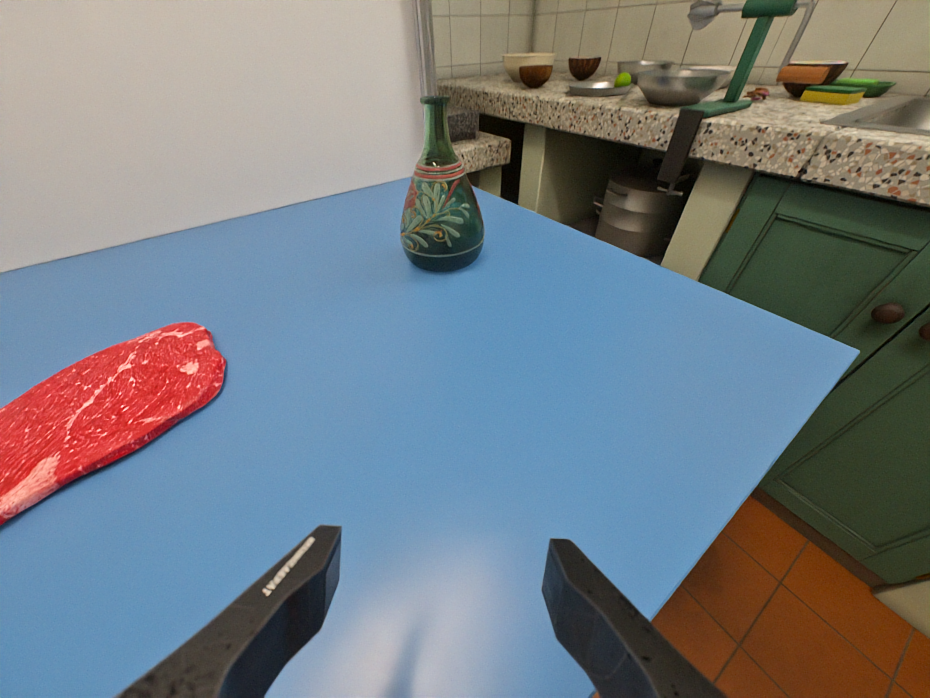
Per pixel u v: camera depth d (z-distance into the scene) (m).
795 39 0.594
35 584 0.229
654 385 0.340
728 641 0.726
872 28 0.783
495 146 1.054
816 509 0.790
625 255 0.537
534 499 0.260
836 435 0.699
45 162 0.522
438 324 0.423
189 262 0.565
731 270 0.736
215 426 0.319
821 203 0.581
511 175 1.884
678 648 0.720
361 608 0.214
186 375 0.346
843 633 0.730
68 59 0.484
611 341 0.390
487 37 1.405
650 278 0.486
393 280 0.503
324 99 0.682
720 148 0.643
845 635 0.727
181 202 0.641
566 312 0.433
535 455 0.288
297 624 0.106
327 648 0.200
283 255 0.573
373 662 0.195
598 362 0.366
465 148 1.008
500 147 1.066
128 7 0.489
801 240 0.627
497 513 0.254
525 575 0.224
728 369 0.353
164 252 0.595
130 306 0.473
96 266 0.564
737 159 0.628
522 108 0.994
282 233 0.639
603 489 0.265
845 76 0.841
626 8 1.168
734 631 0.738
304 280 0.511
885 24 0.767
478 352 0.383
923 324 0.540
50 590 0.226
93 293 0.501
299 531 0.249
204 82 0.573
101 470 0.289
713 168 0.701
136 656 0.200
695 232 0.779
